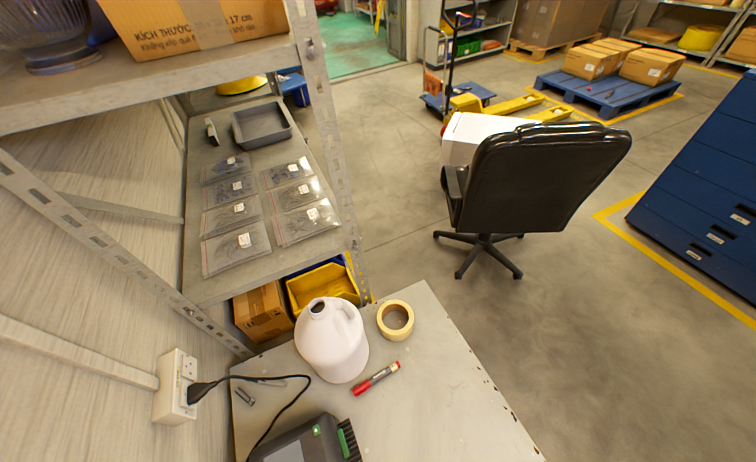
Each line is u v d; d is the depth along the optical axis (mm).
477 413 654
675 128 2681
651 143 2557
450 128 2148
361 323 636
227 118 1293
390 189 2433
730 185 1416
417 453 614
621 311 1567
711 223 1535
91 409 386
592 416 1265
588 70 3147
